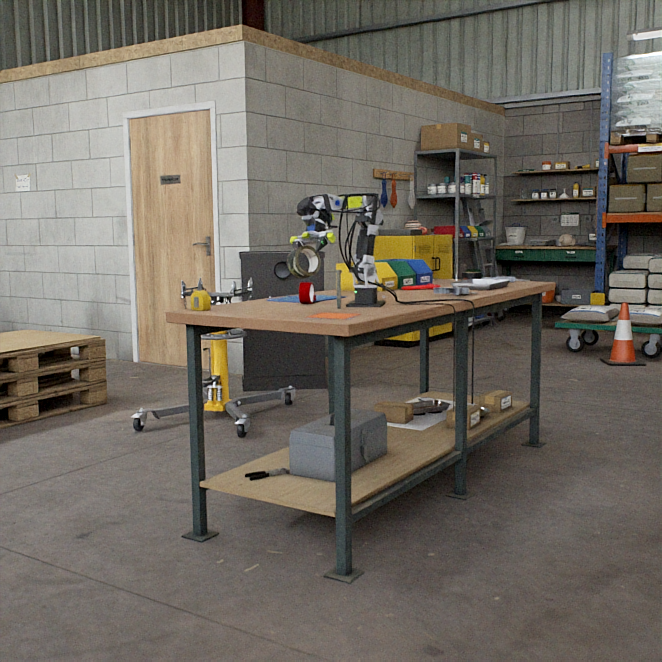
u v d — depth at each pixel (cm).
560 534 296.6
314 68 662.6
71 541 295.5
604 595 247.7
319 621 233.5
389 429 366.4
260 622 233.3
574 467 377.8
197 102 618.0
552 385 569.6
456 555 278.9
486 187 868.4
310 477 296.7
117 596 250.9
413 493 343.9
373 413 325.2
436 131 807.3
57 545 291.9
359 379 599.8
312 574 265.1
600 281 857.9
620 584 255.1
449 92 878.0
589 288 981.6
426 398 424.7
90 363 515.1
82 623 234.0
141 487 356.1
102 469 383.4
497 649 217.0
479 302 327.6
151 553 283.7
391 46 1125.6
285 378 564.5
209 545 290.3
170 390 567.9
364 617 235.6
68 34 968.2
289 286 556.4
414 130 815.7
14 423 470.2
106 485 359.5
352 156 720.3
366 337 264.0
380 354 715.5
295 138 646.7
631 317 681.1
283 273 562.0
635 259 884.1
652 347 675.6
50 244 735.4
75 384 508.1
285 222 642.6
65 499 341.5
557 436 433.1
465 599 246.1
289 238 648.5
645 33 789.7
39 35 934.7
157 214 655.9
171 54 627.0
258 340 558.5
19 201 753.2
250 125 598.5
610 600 244.3
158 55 634.6
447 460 324.3
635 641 220.3
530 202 1009.9
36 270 751.1
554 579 259.2
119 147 670.9
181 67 622.8
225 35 592.8
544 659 211.7
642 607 239.7
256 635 225.7
